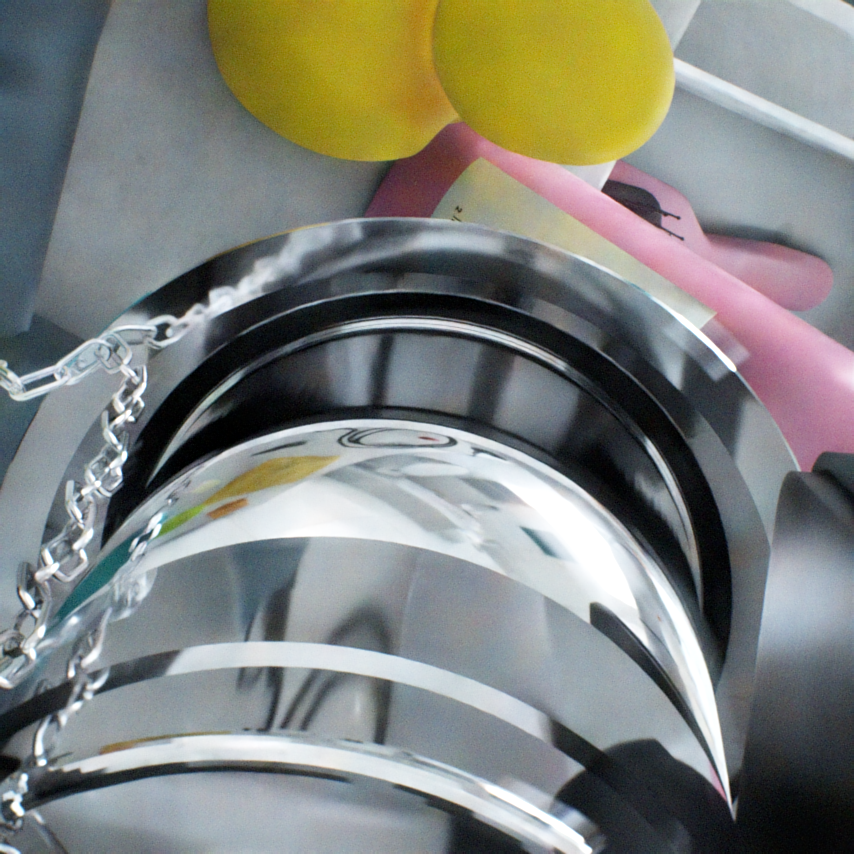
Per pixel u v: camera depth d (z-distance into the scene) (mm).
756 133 828
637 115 384
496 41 384
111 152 437
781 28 1560
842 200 886
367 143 422
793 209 868
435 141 478
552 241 441
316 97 413
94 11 365
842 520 102
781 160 847
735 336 403
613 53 379
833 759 100
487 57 386
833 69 1556
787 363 394
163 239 457
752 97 771
